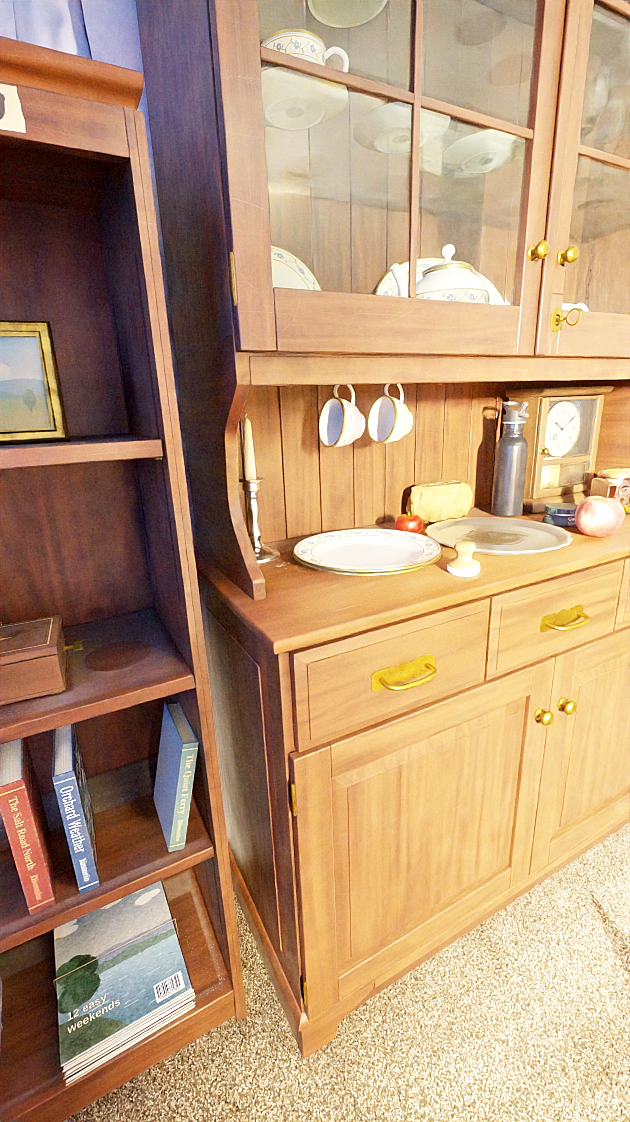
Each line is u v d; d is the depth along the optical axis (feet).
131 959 3.036
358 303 2.186
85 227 2.519
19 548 2.740
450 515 3.759
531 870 3.543
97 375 2.708
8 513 2.673
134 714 3.307
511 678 2.850
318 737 2.253
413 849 2.822
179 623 2.465
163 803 2.800
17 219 2.385
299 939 2.646
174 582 2.391
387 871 2.759
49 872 2.427
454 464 4.065
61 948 3.116
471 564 2.599
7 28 2.266
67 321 2.582
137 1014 2.758
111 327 2.683
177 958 3.031
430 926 3.101
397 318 2.297
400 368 2.453
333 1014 2.915
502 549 3.018
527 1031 2.986
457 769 2.829
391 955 2.977
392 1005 3.158
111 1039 2.674
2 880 2.550
